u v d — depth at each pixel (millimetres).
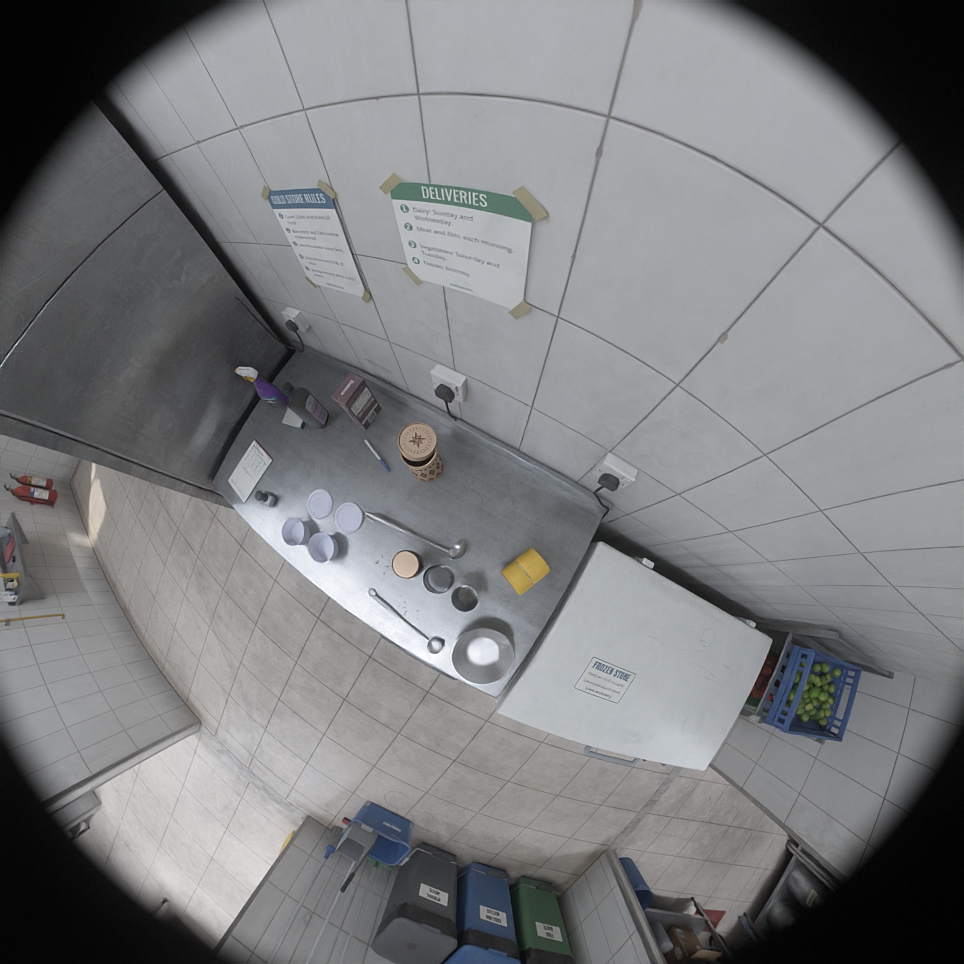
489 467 1020
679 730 767
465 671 823
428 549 960
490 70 119
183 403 753
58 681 720
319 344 1030
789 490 373
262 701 1524
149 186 286
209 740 1369
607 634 888
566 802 1334
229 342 828
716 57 60
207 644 1609
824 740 582
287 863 815
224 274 641
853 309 124
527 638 889
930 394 107
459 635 895
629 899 738
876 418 167
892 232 69
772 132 76
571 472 914
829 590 474
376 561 948
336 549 939
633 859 1102
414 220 341
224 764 1319
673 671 838
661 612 897
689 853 1058
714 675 816
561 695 841
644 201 188
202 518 1858
